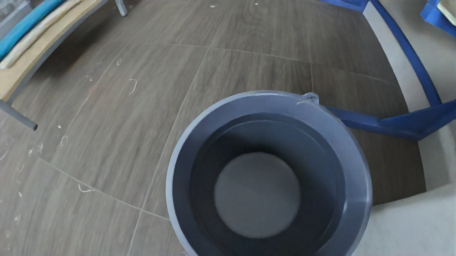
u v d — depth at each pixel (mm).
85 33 884
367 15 911
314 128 316
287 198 424
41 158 473
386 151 479
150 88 618
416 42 527
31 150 482
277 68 658
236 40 749
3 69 477
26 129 535
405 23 586
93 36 850
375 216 240
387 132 493
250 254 260
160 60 694
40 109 588
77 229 369
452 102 310
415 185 412
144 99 593
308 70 654
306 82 622
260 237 378
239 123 350
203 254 195
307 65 668
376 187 424
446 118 347
